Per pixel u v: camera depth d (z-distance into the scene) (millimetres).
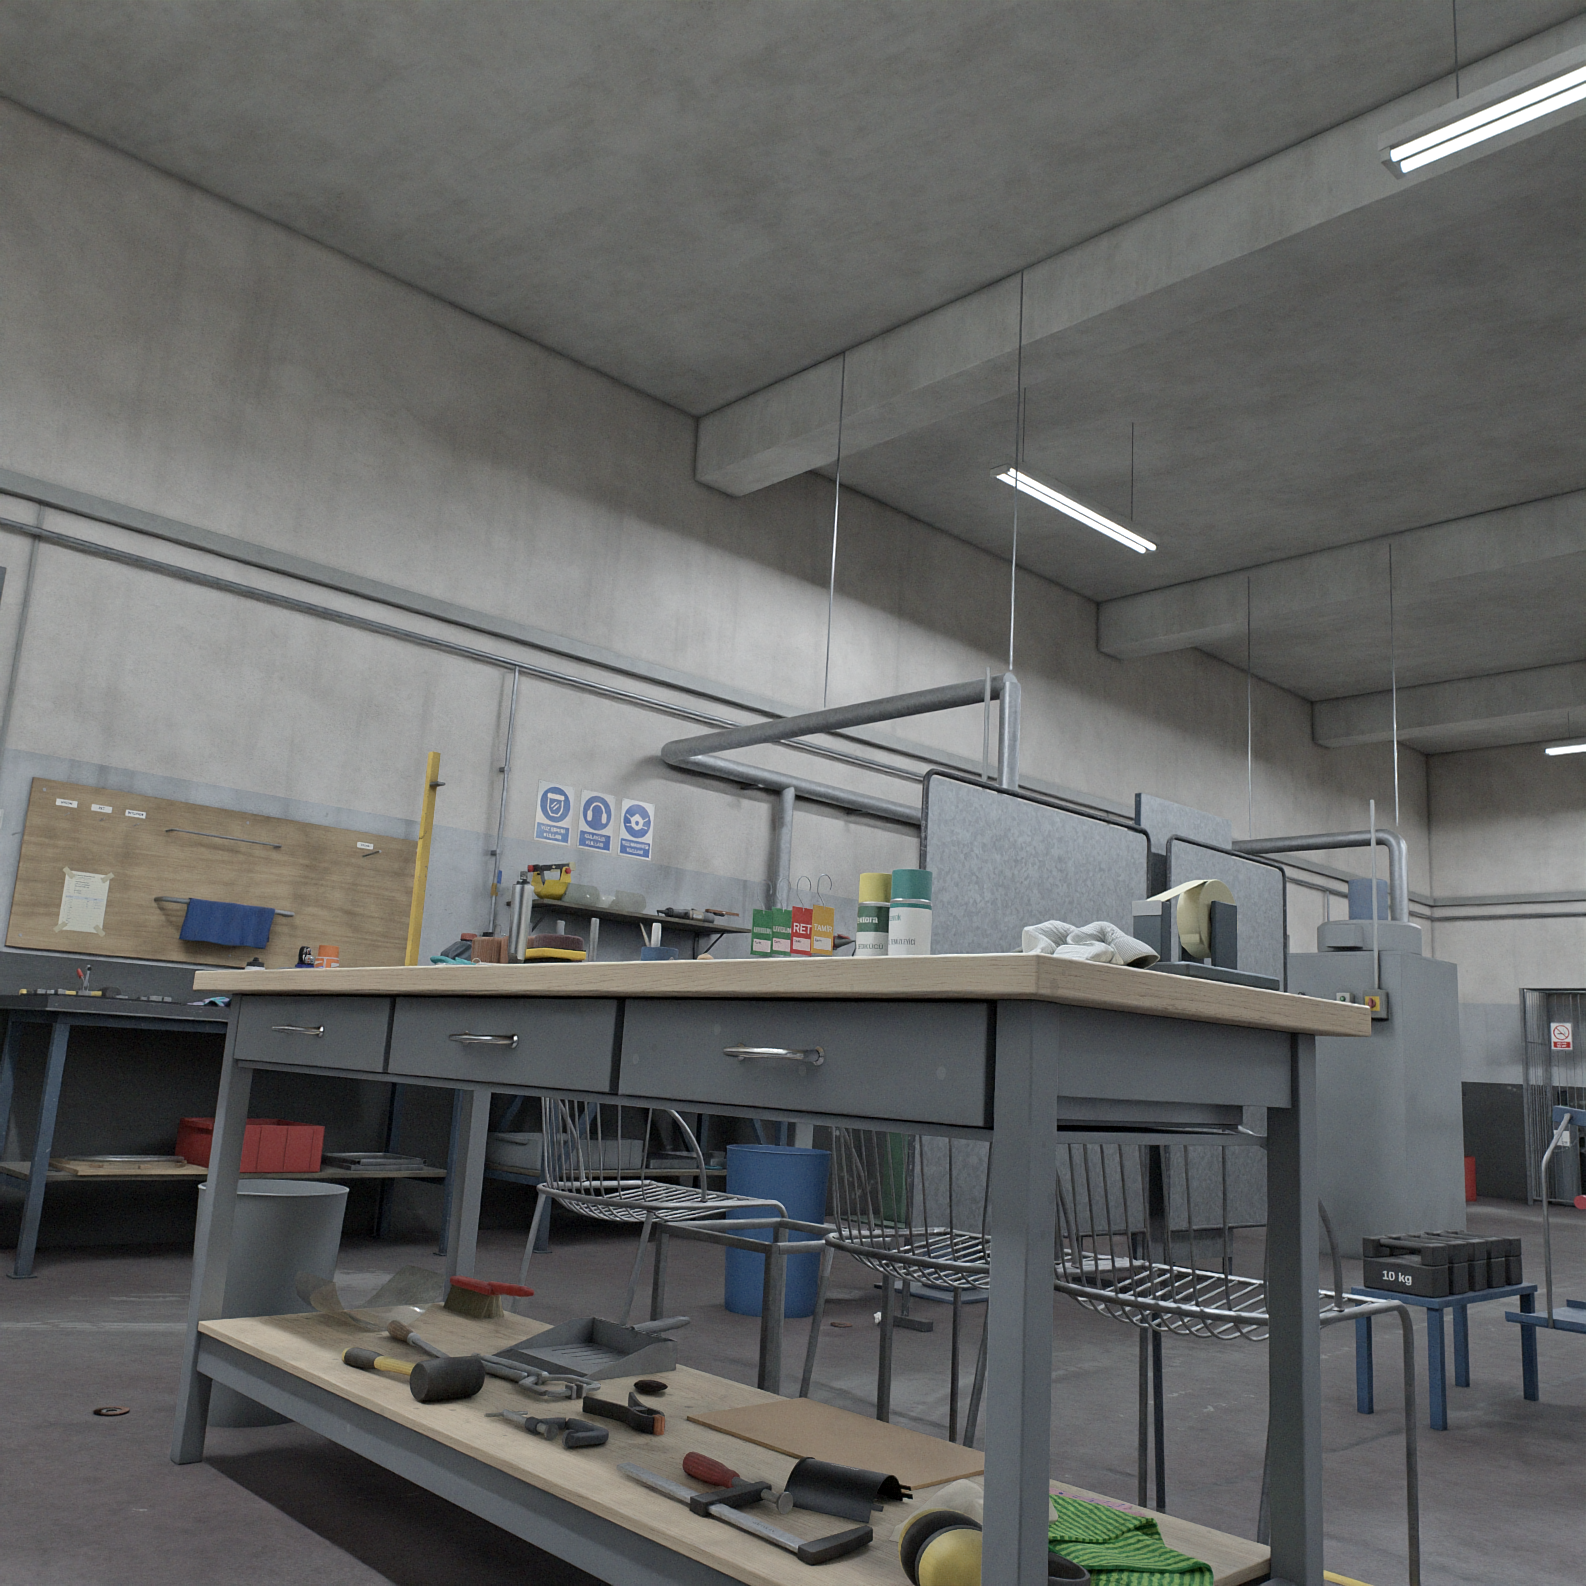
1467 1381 3893
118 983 5095
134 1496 2321
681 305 6276
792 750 7594
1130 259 5429
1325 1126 7130
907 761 8240
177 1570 2014
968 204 5427
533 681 6478
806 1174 4409
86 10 4672
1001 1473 1259
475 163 5356
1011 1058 1331
